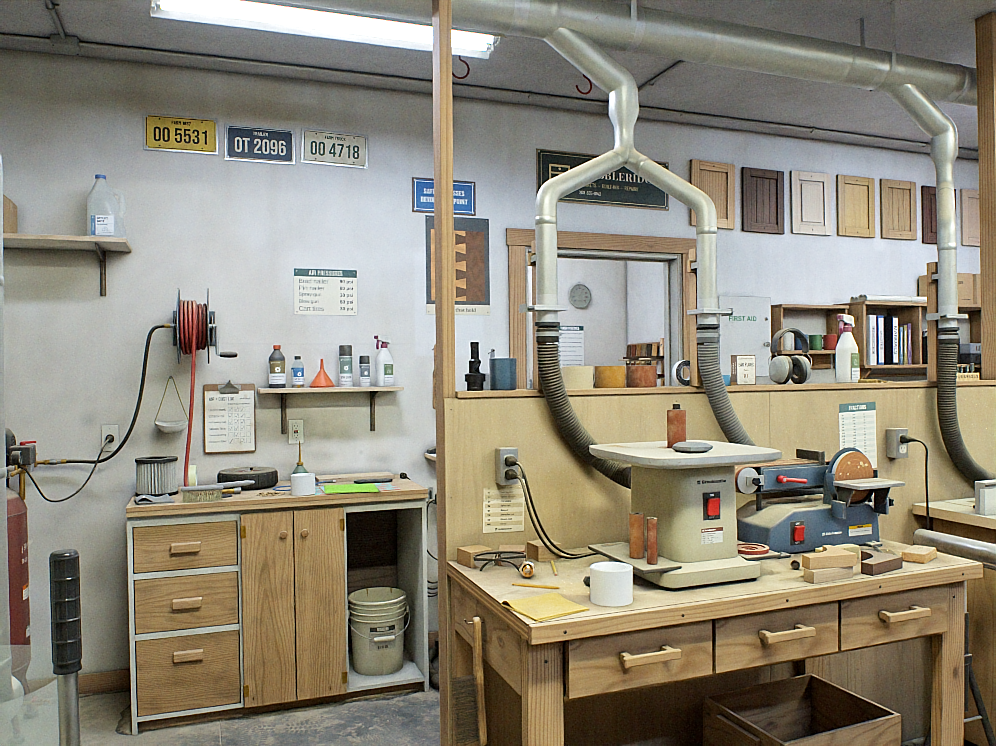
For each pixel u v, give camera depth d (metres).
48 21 3.093
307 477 3.287
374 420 3.906
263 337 3.724
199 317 3.356
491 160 4.121
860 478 2.396
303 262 3.788
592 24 2.583
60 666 1.296
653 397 2.530
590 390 2.443
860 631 2.048
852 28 3.258
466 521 2.312
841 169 4.934
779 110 4.310
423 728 3.108
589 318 7.380
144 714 3.067
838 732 2.189
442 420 2.310
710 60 2.801
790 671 2.723
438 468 2.357
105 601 3.487
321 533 3.287
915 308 4.855
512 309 4.143
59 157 3.421
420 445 3.990
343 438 3.856
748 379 2.697
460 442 2.305
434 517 4.016
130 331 3.523
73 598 1.305
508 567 2.206
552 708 1.763
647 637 1.825
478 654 1.994
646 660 1.770
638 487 2.158
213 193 3.645
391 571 3.927
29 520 3.383
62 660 1.296
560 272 7.276
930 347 2.956
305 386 3.792
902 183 5.088
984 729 2.547
